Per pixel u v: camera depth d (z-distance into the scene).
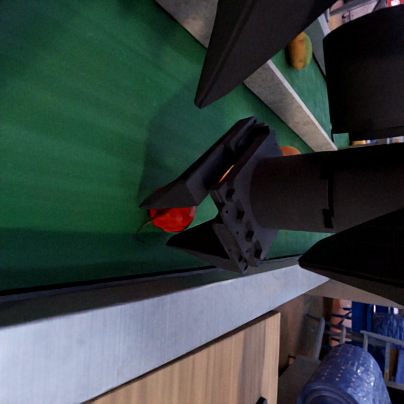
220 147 0.198
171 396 0.288
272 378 0.504
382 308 4.112
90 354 0.154
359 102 0.125
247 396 0.424
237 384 0.400
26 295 0.178
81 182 0.204
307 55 0.545
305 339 3.283
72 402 0.145
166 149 0.278
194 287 0.234
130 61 0.242
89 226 0.208
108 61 0.224
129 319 0.177
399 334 3.348
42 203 0.181
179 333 0.216
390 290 0.054
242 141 0.209
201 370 0.331
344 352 1.959
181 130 0.297
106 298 0.180
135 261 0.243
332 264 0.068
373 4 6.087
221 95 0.076
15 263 0.167
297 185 0.163
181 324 0.218
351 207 0.144
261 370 0.467
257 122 0.225
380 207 0.135
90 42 0.210
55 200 0.188
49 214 0.184
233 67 0.060
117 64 0.231
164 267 0.272
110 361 0.165
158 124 0.269
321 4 0.057
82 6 0.205
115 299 0.179
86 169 0.207
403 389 2.136
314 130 0.576
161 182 0.271
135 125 0.246
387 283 0.054
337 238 0.079
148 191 0.257
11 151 0.166
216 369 0.357
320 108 0.804
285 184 0.169
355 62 0.120
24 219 0.172
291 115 0.509
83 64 0.206
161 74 0.273
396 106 0.116
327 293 0.633
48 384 0.135
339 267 0.065
